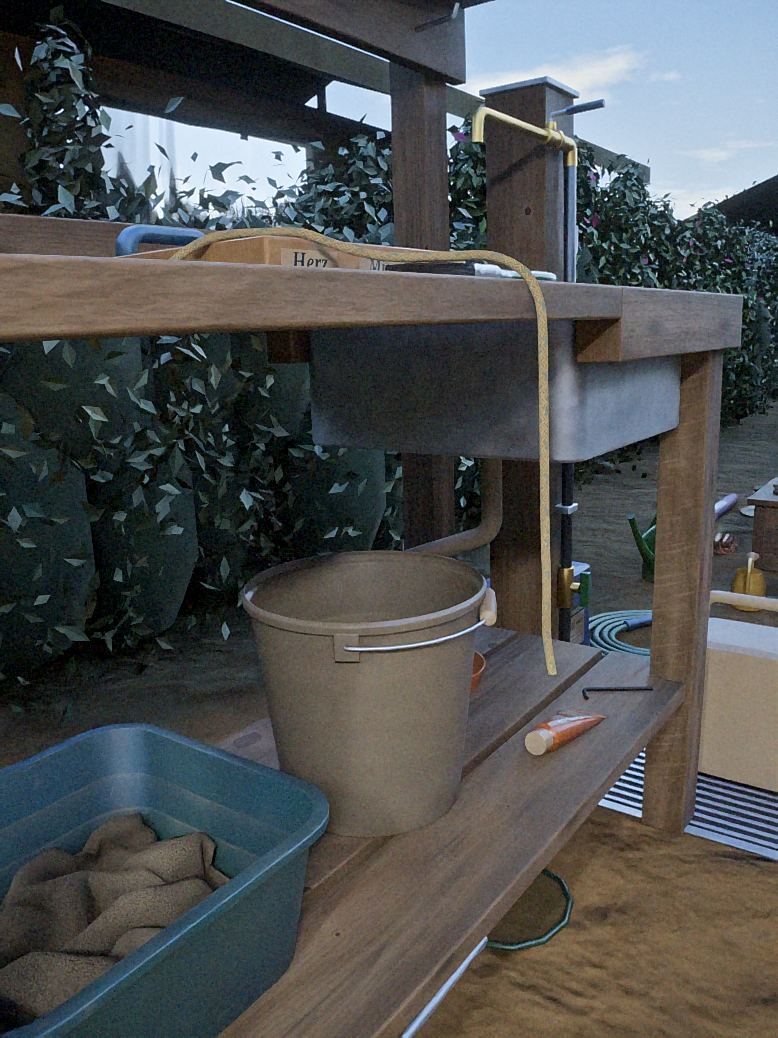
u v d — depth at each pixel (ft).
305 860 2.295
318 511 8.005
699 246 17.313
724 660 4.662
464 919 2.544
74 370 5.739
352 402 3.449
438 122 4.481
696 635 4.085
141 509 6.632
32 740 5.664
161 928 2.163
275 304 1.402
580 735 3.676
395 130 4.499
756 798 4.619
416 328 3.188
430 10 4.159
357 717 2.814
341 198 8.586
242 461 7.843
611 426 3.142
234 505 7.244
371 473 8.085
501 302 2.021
